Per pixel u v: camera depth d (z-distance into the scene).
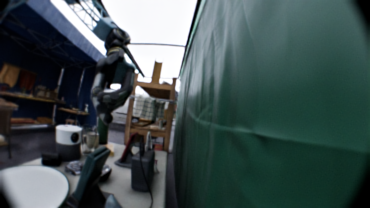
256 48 0.182
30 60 1.179
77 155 0.312
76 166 0.250
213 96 0.395
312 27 0.065
